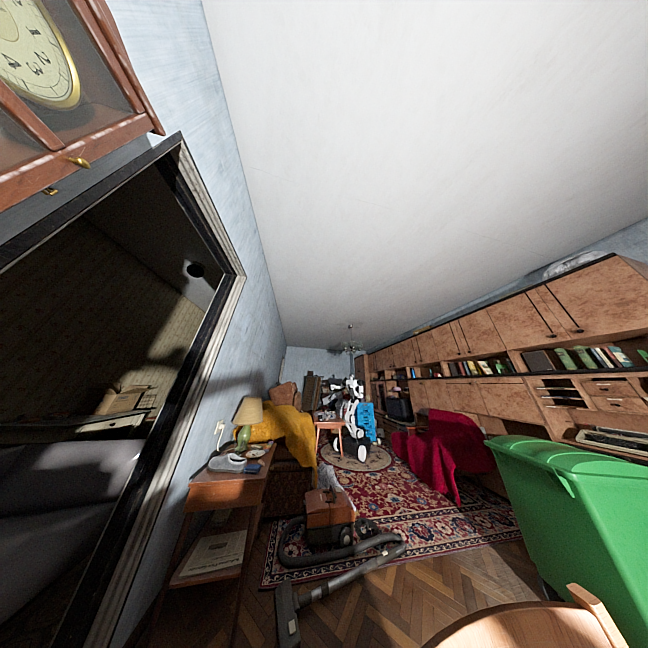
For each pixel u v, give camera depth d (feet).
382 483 5.882
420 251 5.363
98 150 0.939
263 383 8.405
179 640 2.169
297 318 11.247
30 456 2.667
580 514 2.269
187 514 2.533
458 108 2.617
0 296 3.532
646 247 4.036
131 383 6.568
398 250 5.359
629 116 2.626
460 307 8.700
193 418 2.809
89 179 1.195
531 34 2.056
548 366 4.787
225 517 3.245
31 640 2.119
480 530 4.061
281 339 13.539
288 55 2.251
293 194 3.899
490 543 3.723
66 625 1.767
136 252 5.910
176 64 1.738
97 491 2.681
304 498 4.330
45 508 2.415
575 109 2.582
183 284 7.780
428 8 1.939
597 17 1.949
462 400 6.819
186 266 6.534
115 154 1.325
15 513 2.307
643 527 2.061
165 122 1.698
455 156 3.155
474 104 2.575
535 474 2.793
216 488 2.708
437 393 8.059
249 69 2.363
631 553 1.976
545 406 4.671
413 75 2.357
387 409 11.532
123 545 2.072
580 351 4.177
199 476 2.829
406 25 2.035
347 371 19.798
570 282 4.385
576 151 3.025
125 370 6.278
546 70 2.281
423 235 4.801
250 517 2.671
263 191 3.863
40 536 2.005
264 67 2.344
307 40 2.148
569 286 4.393
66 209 1.101
